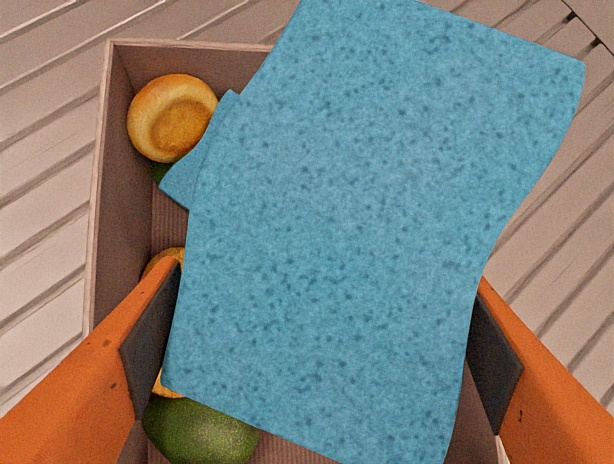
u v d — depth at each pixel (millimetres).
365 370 88
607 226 502
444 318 88
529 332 83
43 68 435
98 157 268
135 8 464
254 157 91
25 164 404
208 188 91
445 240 88
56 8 448
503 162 88
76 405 63
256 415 89
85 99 439
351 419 88
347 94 90
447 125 89
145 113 310
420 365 88
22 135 419
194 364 90
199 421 315
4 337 367
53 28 442
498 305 91
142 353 83
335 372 89
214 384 90
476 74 89
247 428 324
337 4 91
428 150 89
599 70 559
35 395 63
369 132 89
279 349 89
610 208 509
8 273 379
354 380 88
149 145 326
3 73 422
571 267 480
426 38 89
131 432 312
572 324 463
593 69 557
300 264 90
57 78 430
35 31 438
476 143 88
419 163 89
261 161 91
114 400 74
